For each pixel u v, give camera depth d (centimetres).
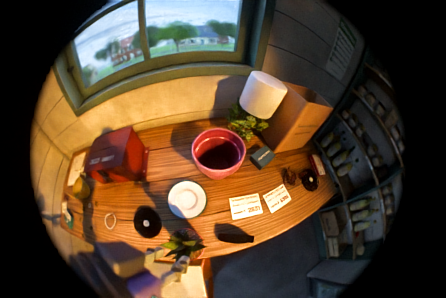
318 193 34.3
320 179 38.0
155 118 45.9
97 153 25.1
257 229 28.3
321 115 28.1
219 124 51.8
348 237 47.1
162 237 25.1
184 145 44.1
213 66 32.1
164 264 24.2
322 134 89.7
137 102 36.0
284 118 33.2
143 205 29.8
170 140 45.1
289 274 60.7
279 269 67.8
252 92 28.0
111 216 24.8
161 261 26.3
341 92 46.8
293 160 43.0
